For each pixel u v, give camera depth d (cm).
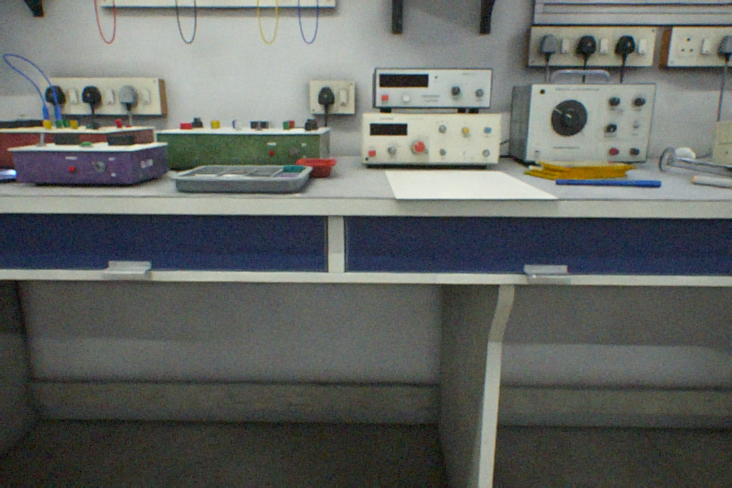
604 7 120.1
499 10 121.1
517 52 123.3
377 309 139.9
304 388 141.9
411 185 80.3
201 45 124.2
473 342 94.8
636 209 70.4
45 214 73.9
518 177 90.6
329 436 142.3
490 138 98.7
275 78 125.7
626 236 73.2
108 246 74.9
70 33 124.0
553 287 137.5
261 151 95.4
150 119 128.6
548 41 116.5
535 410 142.3
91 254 75.2
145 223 74.0
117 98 123.6
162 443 139.0
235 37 123.6
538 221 72.9
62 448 136.8
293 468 129.7
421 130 98.6
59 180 76.6
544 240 73.6
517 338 141.2
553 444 139.3
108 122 129.0
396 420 148.0
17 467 129.6
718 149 99.9
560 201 70.3
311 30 122.9
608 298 138.0
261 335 142.3
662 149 128.3
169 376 145.8
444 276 75.0
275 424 147.6
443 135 98.7
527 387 141.8
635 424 147.0
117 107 124.1
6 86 127.3
